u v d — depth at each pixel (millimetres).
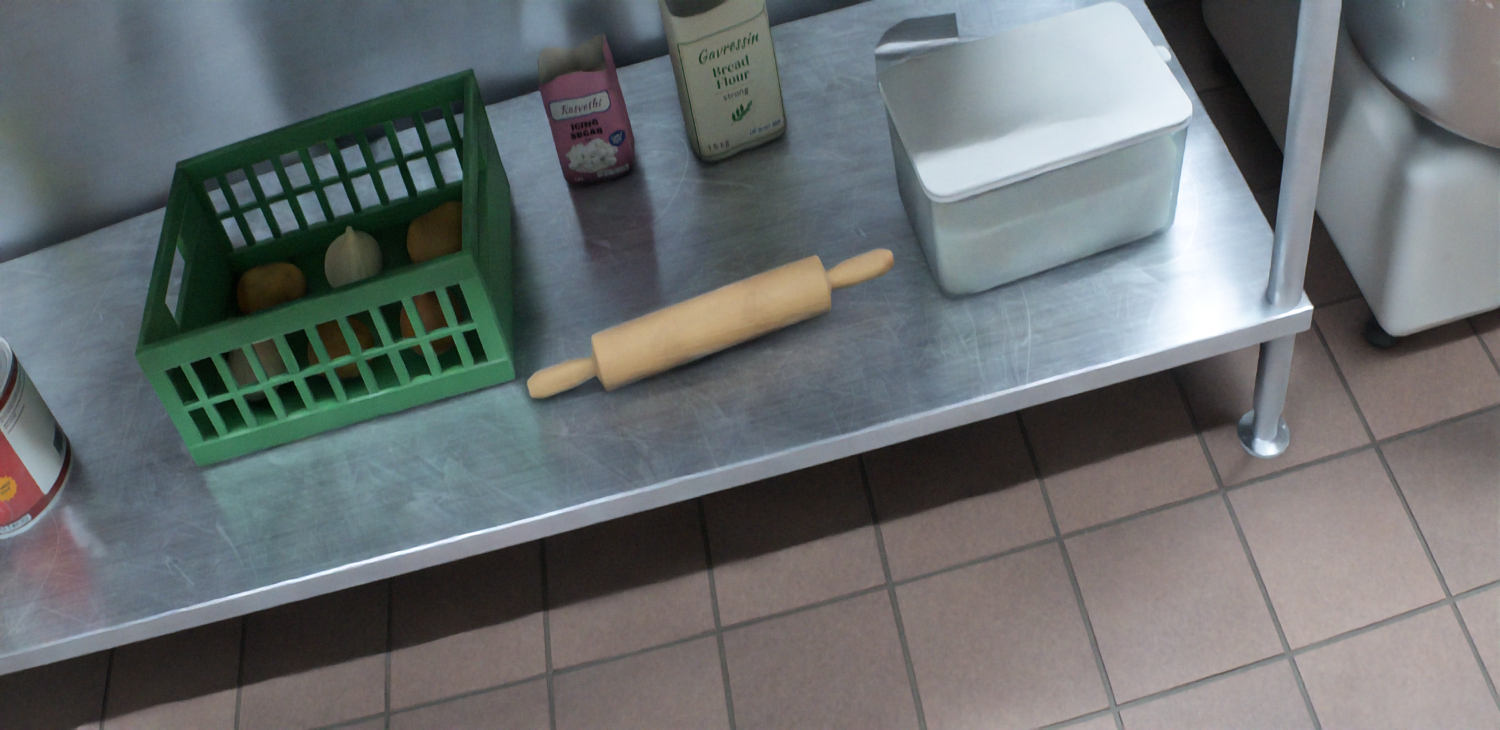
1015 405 1406
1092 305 1442
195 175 1598
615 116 1635
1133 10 1736
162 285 1470
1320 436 1537
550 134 1771
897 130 1448
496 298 1480
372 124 1603
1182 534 1491
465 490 1429
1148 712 1371
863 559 1543
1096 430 1598
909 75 1485
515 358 1534
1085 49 1466
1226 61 1937
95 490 1521
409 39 1775
